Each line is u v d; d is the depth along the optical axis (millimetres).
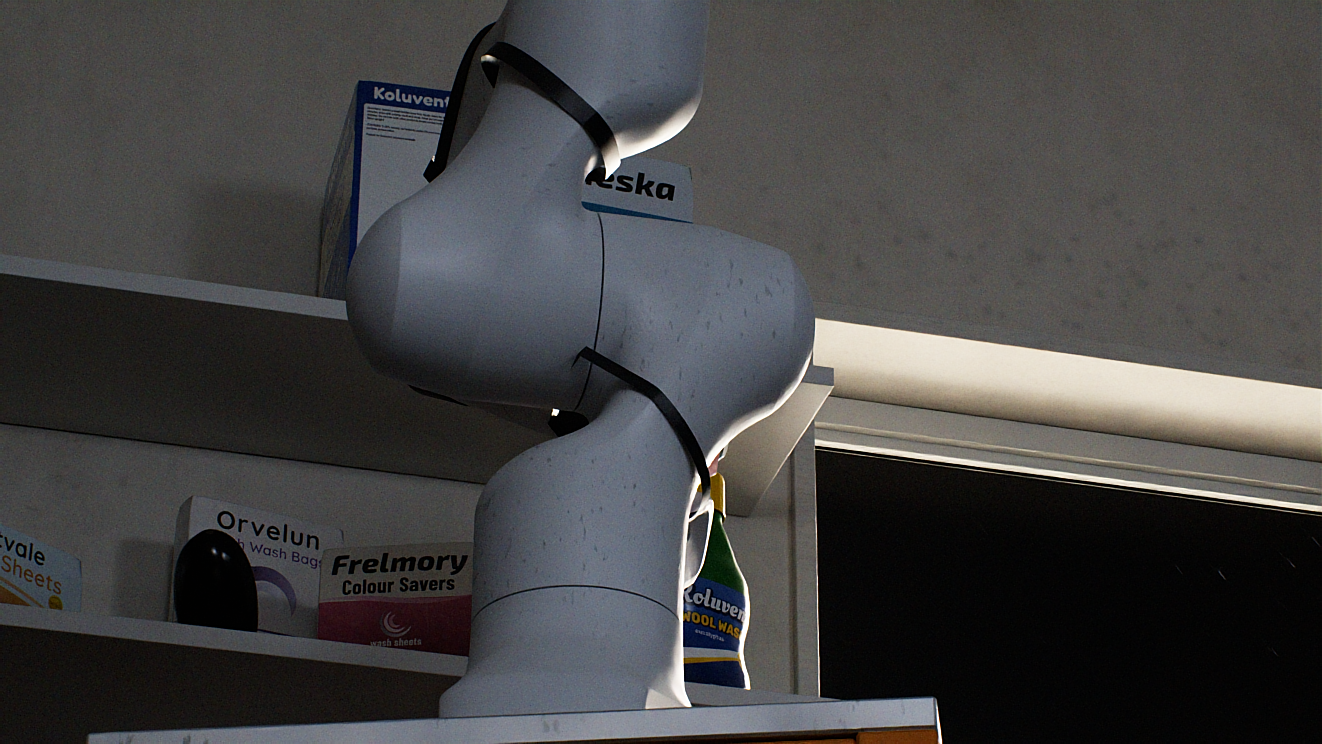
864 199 3382
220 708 2810
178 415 3019
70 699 2795
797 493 3196
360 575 2845
